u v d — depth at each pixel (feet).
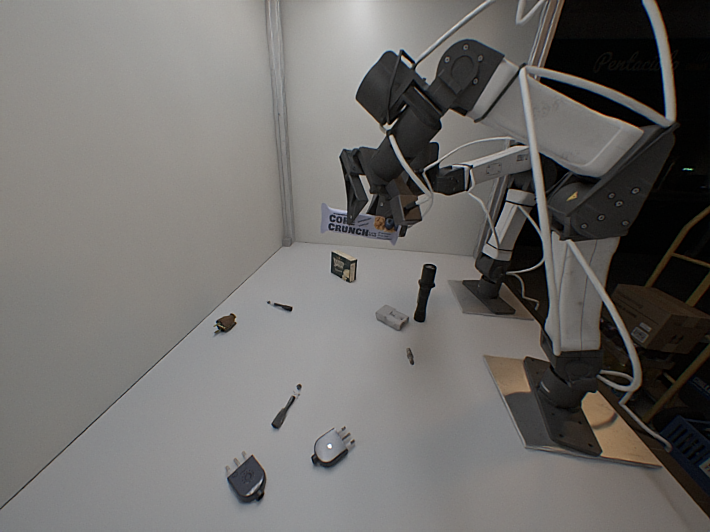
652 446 1.402
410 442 1.368
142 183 1.563
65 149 1.173
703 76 9.148
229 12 2.216
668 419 4.091
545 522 1.089
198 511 1.083
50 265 1.158
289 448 1.320
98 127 1.298
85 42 1.210
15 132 1.010
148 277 1.666
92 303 1.347
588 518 1.106
